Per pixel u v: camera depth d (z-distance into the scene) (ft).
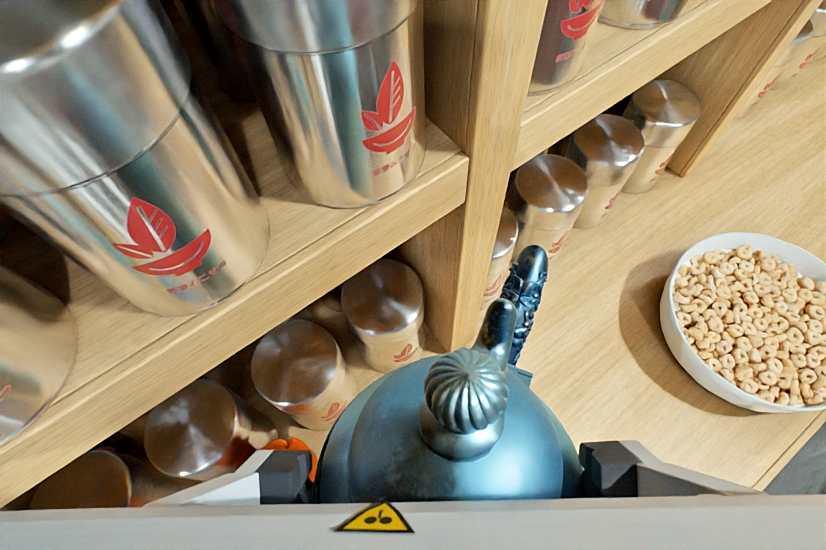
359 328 1.165
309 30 0.409
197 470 1.018
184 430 1.055
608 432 1.353
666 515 0.223
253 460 0.387
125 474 1.018
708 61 1.459
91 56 0.312
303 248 0.622
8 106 0.299
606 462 0.353
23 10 0.306
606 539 0.207
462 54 0.566
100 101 0.331
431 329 1.493
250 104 0.752
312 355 1.129
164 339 0.565
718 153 1.829
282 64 0.448
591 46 0.793
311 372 1.110
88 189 0.374
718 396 1.391
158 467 1.023
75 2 0.310
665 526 0.214
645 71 0.855
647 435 1.346
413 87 0.535
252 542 0.217
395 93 0.510
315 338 1.150
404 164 0.617
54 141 0.329
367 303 1.190
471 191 0.757
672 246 1.638
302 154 0.564
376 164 0.581
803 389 1.264
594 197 1.522
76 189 0.369
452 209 0.768
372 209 0.646
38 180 0.349
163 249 0.464
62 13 0.305
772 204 1.708
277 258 0.614
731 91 1.452
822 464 3.449
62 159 0.342
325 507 0.249
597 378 1.428
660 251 1.630
